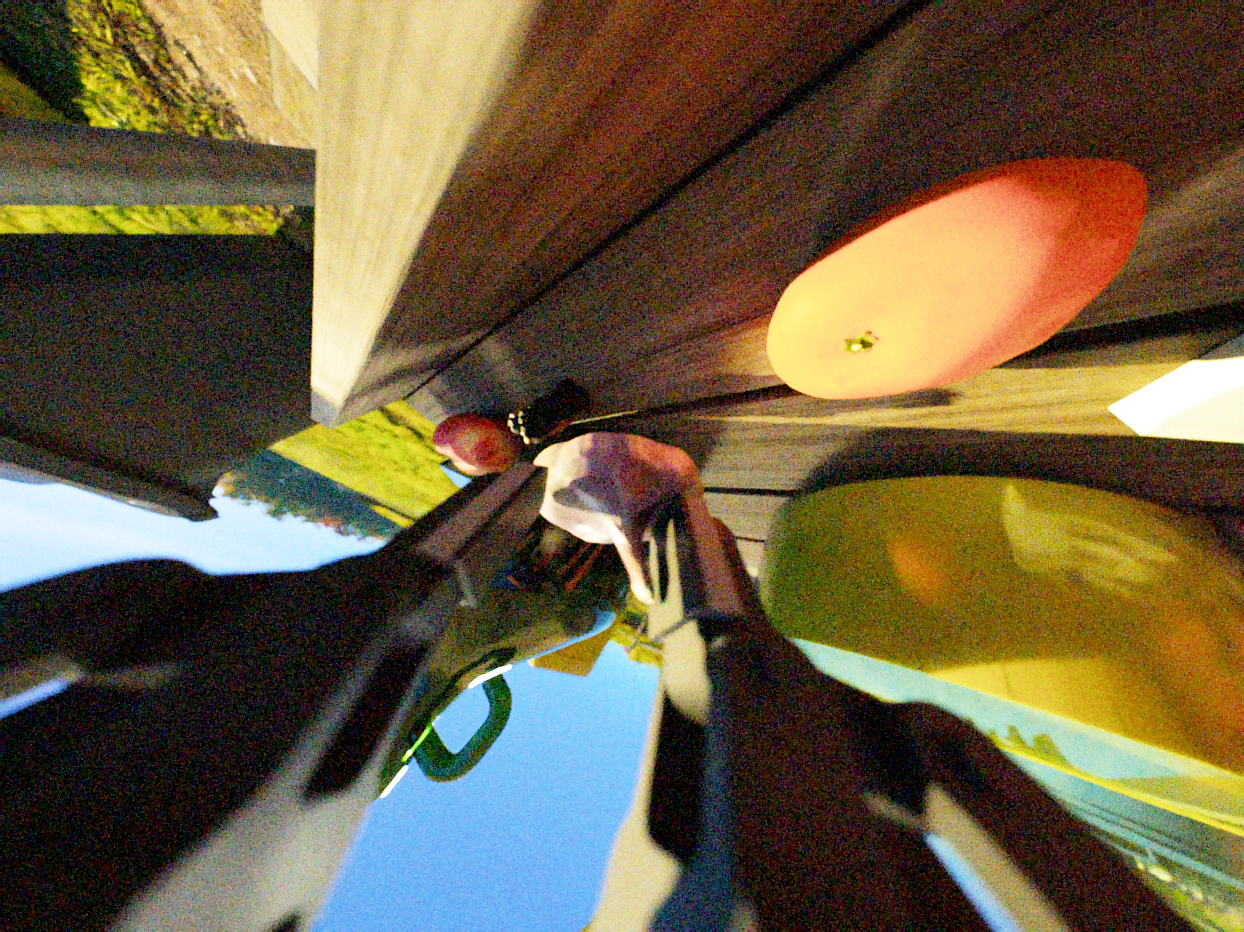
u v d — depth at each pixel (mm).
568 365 185
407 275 69
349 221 61
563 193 65
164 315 686
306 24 387
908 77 62
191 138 288
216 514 786
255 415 840
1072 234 51
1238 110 53
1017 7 53
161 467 721
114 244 667
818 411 140
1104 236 50
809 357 88
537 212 68
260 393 836
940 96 63
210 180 300
